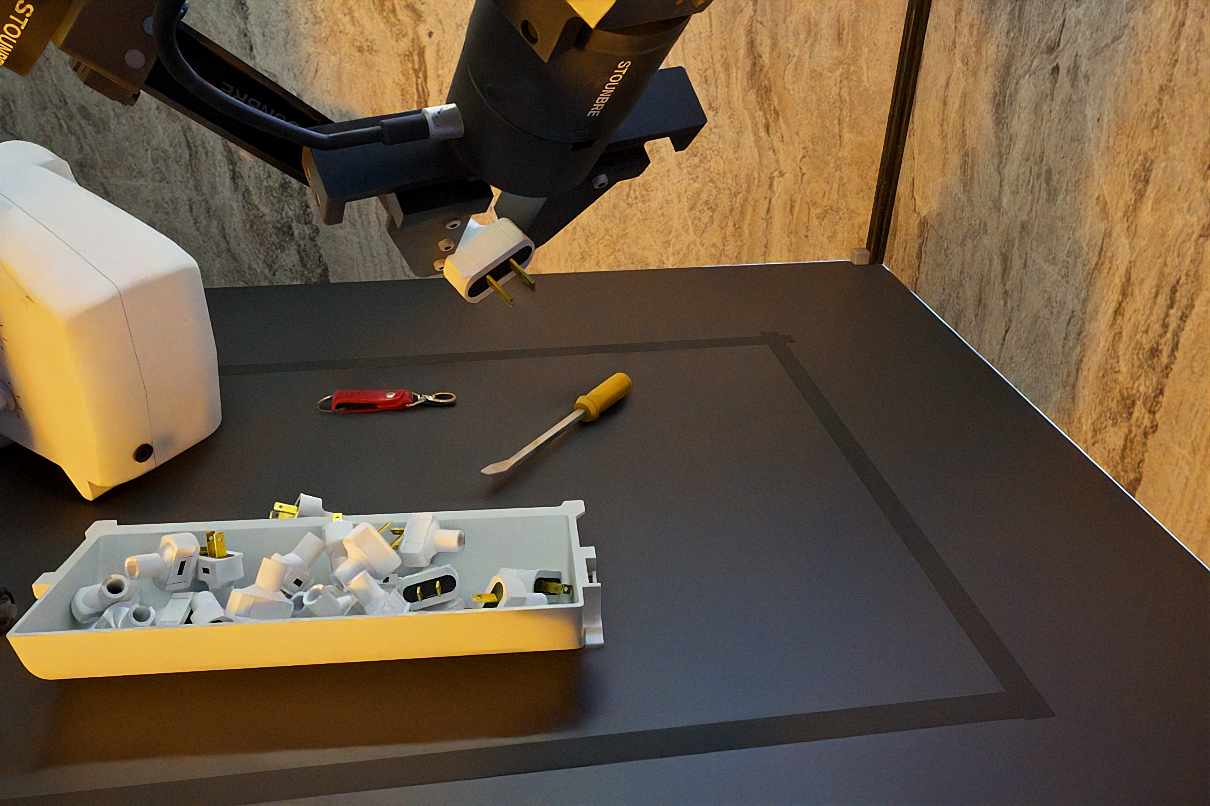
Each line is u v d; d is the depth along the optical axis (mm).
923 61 1079
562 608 551
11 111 972
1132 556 714
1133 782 538
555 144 289
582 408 851
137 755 538
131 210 1044
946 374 961
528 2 228
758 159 1135
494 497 760
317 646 552
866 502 766
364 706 572
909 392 926
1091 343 820
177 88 308
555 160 299
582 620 563
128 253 687
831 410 892
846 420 877
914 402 909
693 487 779
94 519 724
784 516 747
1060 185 848
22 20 268
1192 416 710
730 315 1072
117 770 529
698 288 1136
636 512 747
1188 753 556
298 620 537
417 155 311
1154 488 755
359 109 1028
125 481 733
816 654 619
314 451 812
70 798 513
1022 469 813
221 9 955
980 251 986
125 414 700
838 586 677
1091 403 825
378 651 562
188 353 734
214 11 955
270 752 542
